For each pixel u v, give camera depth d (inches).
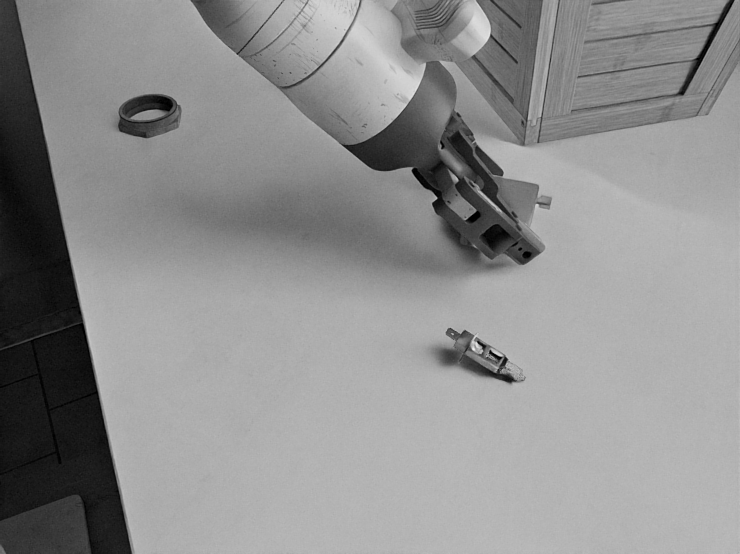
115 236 19.53
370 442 14.56
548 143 23.00
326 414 15.08
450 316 17.22
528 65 20.82
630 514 13.36
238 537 13.04
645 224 19.86
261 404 15.28
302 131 23.59
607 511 13.41
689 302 17.56
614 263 18.65
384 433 14.72
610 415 15.04
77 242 19.34
